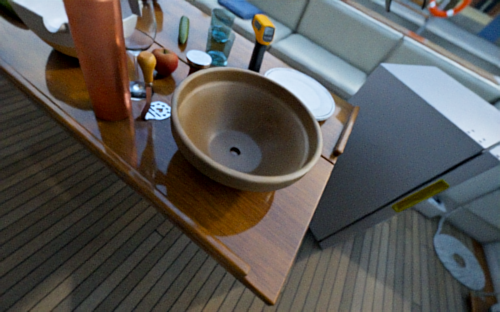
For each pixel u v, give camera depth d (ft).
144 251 3.070
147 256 3.044
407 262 4.314
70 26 1.032
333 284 3.592
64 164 3.485
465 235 5.336
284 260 1.236
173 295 2.859
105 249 2.947
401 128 2.514
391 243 4.489
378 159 2.791
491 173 4.398
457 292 4.230
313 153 1.277
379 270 4.013
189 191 1.324
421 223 5.130
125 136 1.430
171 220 1.213
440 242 4.893
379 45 5.405
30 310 2.394
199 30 2.679
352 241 4.230
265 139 1.676
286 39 5.718
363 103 2.847
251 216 1.343
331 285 3.571
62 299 2.523
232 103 1.665
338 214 3.456
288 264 1.228
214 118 1.619
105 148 1.265
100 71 1.183
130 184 1.259
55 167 3.415
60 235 2.893
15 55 1.576
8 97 3.923
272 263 1.206
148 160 1.371
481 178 4.534
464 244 5.127
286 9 6.113
